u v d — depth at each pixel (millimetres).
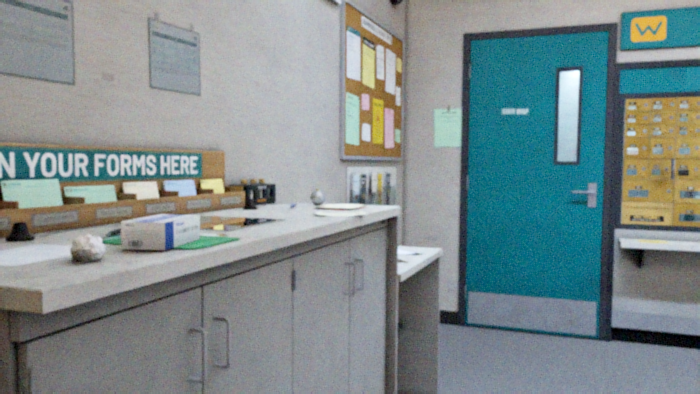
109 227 1463
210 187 2075
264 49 2471
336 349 1821
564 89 9944
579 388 3183
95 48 1614
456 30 4302
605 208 3997
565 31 4031
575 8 4013
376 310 2180
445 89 4351
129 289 894
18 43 1393
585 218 4045
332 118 3172
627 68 3908
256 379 1365
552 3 4063
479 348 3855
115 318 940
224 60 2197
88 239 951
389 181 4086
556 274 4130
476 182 4294
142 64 1787
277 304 1451
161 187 1850
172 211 1772
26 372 793
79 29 1561
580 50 4005
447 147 4367
